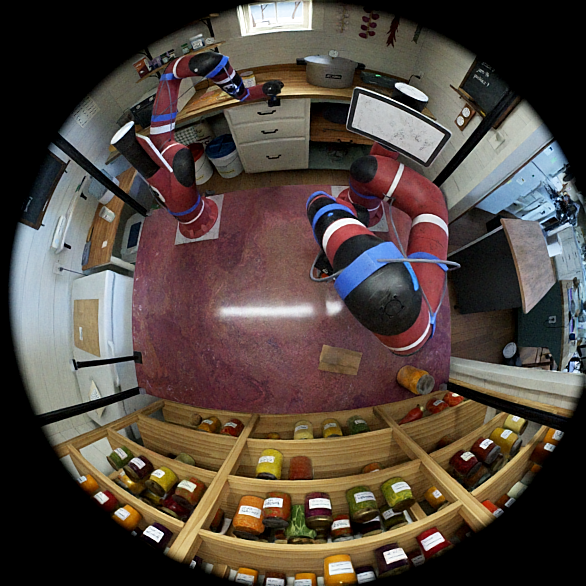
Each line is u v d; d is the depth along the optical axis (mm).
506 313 1492
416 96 217
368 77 741
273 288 784
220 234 814
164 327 760
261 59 672
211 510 226
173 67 190
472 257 1130
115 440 369
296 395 730
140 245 812
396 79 750
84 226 743
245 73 630
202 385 729
